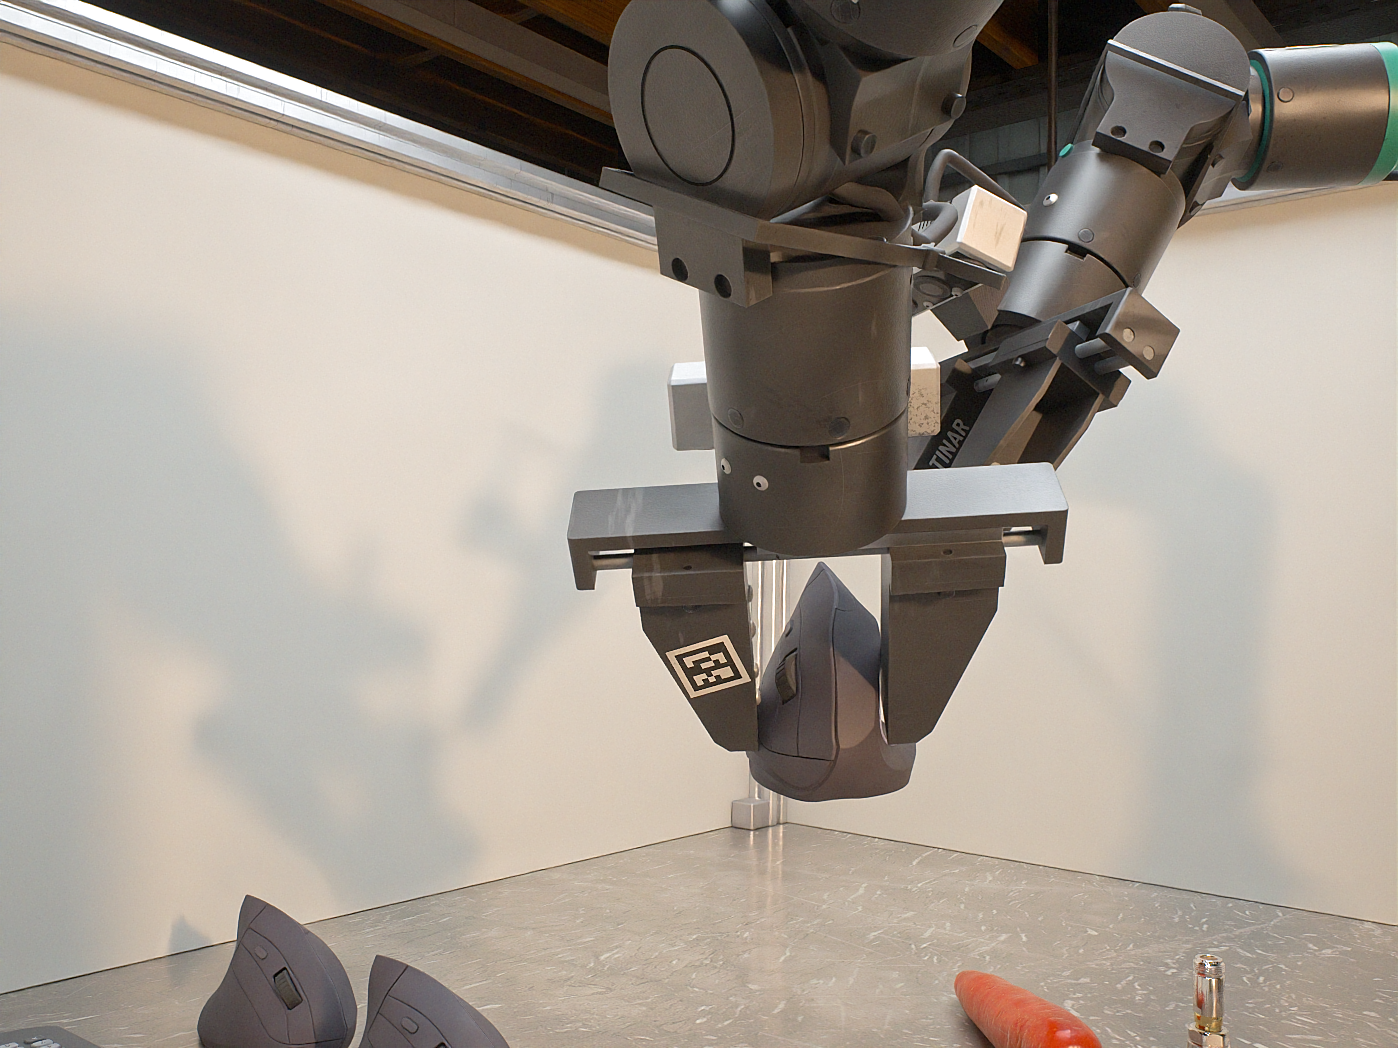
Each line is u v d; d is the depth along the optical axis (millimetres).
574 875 1046
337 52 3308
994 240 443
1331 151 509
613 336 1141
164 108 814
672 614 389
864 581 1242
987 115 3402
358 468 926
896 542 372
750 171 277
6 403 737
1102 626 1084
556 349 1085
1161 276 1063
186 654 821
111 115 787
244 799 851
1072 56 2968
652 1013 716
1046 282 478
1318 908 964
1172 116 491
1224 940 884
